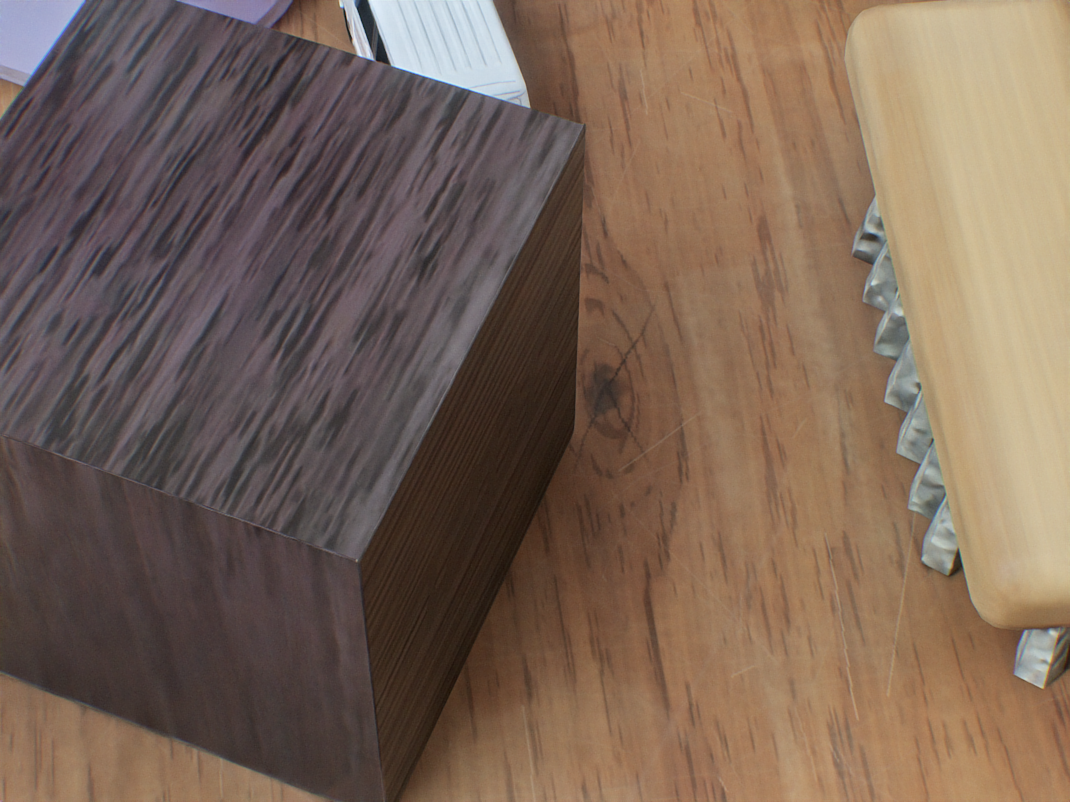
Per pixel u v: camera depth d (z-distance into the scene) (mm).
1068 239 395
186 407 320
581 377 427
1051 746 384
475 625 390
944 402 379
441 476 334
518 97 429
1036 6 426
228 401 321
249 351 326
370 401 321
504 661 393
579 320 434
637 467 416
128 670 366
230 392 322
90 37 360
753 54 473
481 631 396
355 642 326
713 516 410
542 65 472
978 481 368
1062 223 397
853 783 380
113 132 349
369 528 309
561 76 470
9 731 385
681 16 480
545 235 348
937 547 399
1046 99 413
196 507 312
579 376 427
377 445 317
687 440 419
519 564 404
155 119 351
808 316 435
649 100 466
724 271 441
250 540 314
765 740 385
